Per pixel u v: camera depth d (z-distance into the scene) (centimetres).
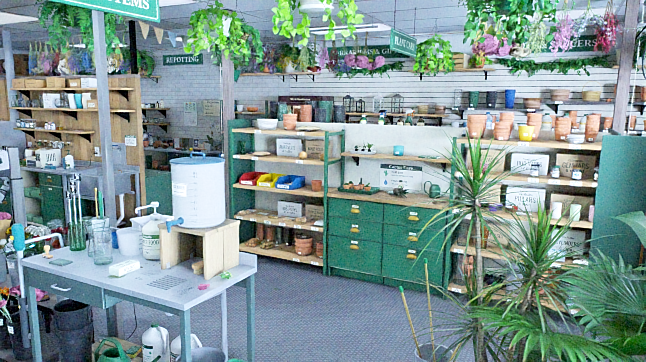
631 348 173.9
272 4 471.7
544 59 609.1
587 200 387.2
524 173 406.1
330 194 469.0
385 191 482.8
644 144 251.9
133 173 594.9
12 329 295.2
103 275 248.4
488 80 644.2
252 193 563.5
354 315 396.5
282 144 516.1
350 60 524.6
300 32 289.8
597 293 217.8
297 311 402.7
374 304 418.5
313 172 524.5
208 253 242.1
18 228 270.2
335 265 479.5
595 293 218.0
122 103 601.0
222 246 251.9
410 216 434.6
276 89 805.0
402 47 450.8
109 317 325.1
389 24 581.9
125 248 293.9
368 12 507.5
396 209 440.2
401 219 439.3
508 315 189.4
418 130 462.8
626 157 256.5
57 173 584.1
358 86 733.0
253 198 563.9
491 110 621.8
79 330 276.7
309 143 500.0
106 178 313.2
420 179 468.5
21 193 516.4
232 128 515.7
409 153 470.3
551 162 412.1
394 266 449.4
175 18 557.3
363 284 464.3
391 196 457.4
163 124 913.1
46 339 350.8
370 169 492.3
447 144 451.6
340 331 368.5
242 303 417.3
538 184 419.5
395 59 701.8
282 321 384.1
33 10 519.1
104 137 308.3
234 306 411.1
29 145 704.4
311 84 770.4
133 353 300.8
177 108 914.9
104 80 303.9
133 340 350.9
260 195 562.8
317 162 471.4
